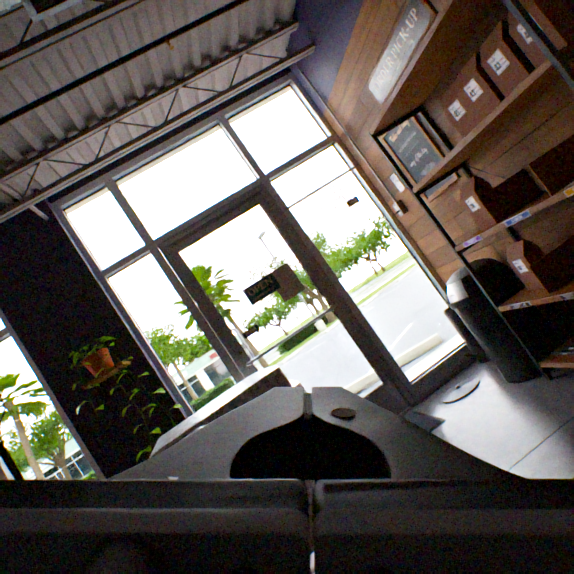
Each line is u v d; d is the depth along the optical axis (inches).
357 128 135.96
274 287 139.23
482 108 77.68
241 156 147.45
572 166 72.36
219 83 136.89
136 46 105.50
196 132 145.39
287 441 3.85
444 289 143.92
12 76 90.99
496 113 69.38
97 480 2.28
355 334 139.97
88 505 2.08
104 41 98.66
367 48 110.67
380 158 134.46
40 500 2.13
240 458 3.38
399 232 147.00
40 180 126.97
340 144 148.79
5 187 106.14
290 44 141.81
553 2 61.01
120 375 125.15
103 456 121.22
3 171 114.53
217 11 100.62
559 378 96.14
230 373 135.45
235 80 140.65
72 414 122.21
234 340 135.94
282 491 2.13
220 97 124.19
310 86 146.15
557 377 97.11
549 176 71.64
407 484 2.16
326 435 3.86
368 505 2.01
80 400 123.01
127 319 132.48
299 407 4.21
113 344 113.94
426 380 138.45
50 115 107.25
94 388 123.89
